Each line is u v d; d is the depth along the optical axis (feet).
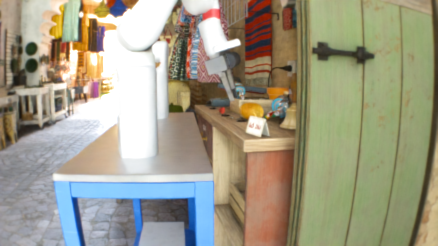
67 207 1.843
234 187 3.721
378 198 2.138
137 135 2.203
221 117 3.634
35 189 7.875
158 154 2.354
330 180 2.013
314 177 1.984
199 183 1.911
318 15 1.812
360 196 2.096
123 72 2.142
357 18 1.865
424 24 1.989
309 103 1.898
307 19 1.830
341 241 2.132
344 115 1.954
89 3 35.407
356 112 1.969
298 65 2.021
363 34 1.900
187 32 11.367
